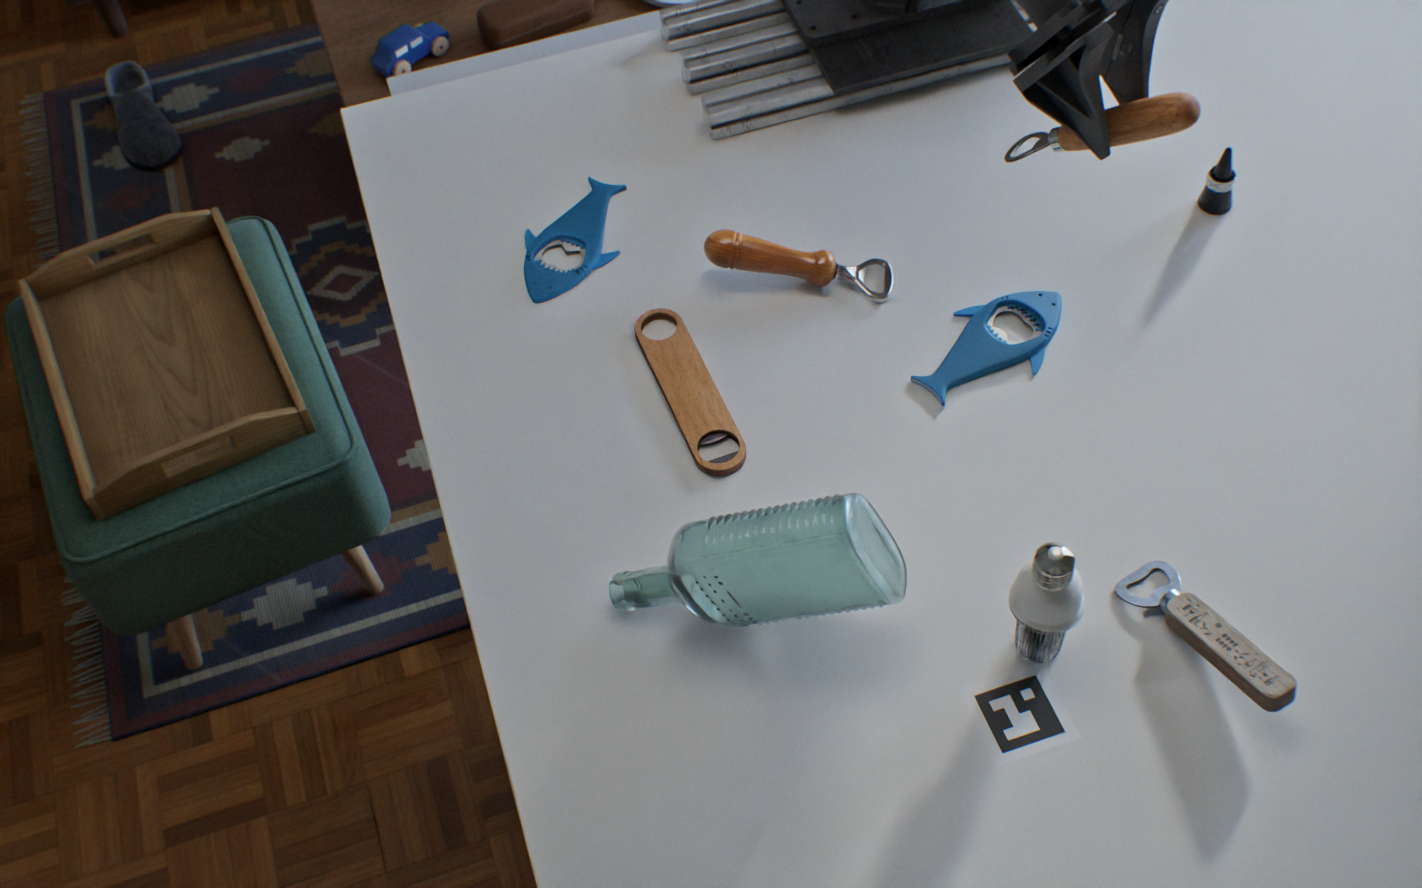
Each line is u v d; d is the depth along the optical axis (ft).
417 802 6.409
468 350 4.130
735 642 3.530
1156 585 3.548
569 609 3.613
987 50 4.561
